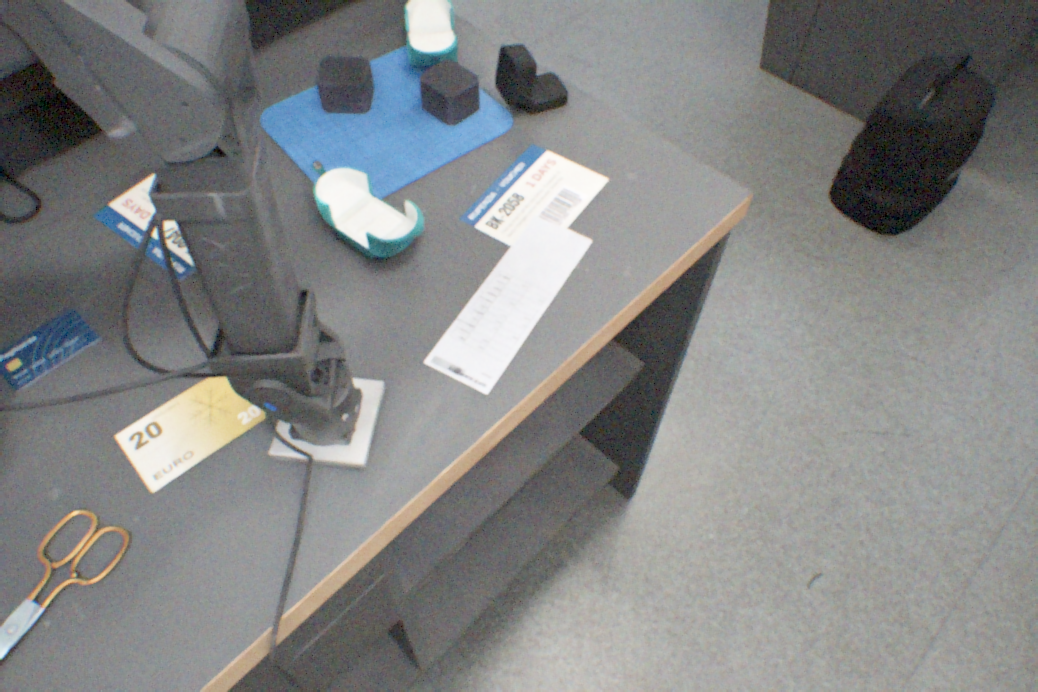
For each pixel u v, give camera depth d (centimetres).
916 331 183.8
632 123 93.2
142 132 36.3
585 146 90.8
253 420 69.4
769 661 141.0
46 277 78.4
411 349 74.1
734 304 187.6
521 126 92.6
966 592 148.7
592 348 77.2
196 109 35.4
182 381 71.7
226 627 59.3
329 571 61.9
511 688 137.8
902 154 183.2
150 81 34.0
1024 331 184.3
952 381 175.9
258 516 64.4
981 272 194.5
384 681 128.8
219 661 57.9
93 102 34.6
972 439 167.6
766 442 166.4
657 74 237.9
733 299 188.5
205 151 37.4
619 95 231.9
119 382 71.5
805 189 210.4
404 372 72.6
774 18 226.4
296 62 99.0
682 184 87.4
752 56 243.8
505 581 138.6
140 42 32.9
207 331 75.0
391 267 79.9
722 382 174.9
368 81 91.7
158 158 37.6
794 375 176.2
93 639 58.7
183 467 66.7
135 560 62.1
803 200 208.0
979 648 142.9
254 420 69.4
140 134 36.2
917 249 198.6
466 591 137.5
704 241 84.0
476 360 73.3
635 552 152.2
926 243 199.8
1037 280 193.3
